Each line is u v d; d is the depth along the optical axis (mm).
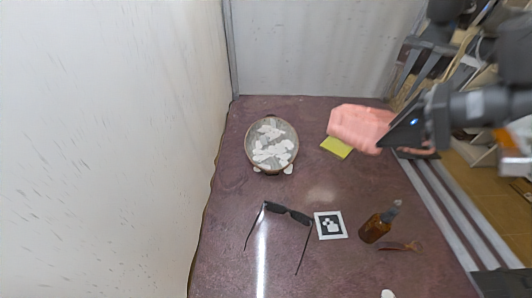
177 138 377
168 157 351
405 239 496
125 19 218
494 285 390
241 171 667
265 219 544
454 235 480
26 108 126
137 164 255
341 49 864
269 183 632
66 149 157
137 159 255
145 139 277
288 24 794
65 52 152
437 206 543
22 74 122
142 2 254
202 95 533
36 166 135
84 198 176
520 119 189
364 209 563
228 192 607
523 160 195
